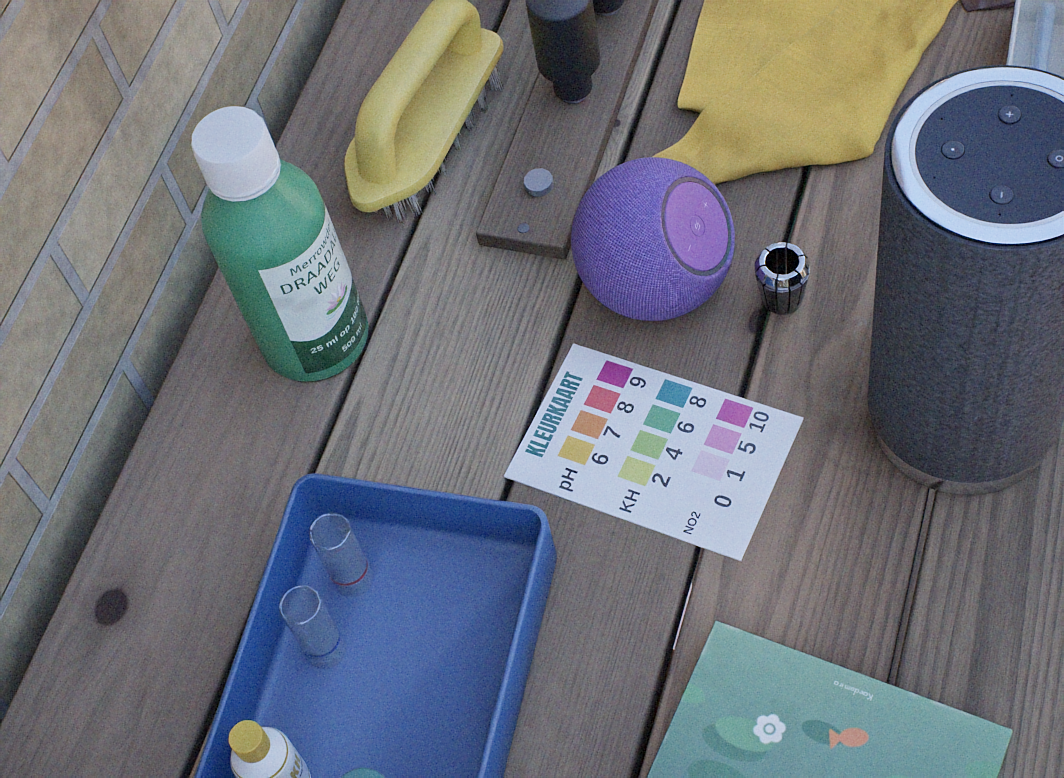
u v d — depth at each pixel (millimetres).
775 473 991
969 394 872
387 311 1088
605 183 1017
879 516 970
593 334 1059
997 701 906
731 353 1040
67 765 953
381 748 931
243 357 1083
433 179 1139
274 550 950
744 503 984
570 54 1084
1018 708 902
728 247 1031
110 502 1039
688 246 1006
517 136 1132
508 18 1208
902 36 1137
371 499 979
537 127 1134
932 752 879
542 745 924
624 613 959
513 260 1097
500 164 1140
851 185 1095
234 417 1060
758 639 924
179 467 1046
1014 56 1130
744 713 903
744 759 890
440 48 1095
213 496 1032
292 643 970
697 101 1136
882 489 979
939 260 790
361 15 1228
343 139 1168
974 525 960
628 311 1027
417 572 984
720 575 964
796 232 1081
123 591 1006
